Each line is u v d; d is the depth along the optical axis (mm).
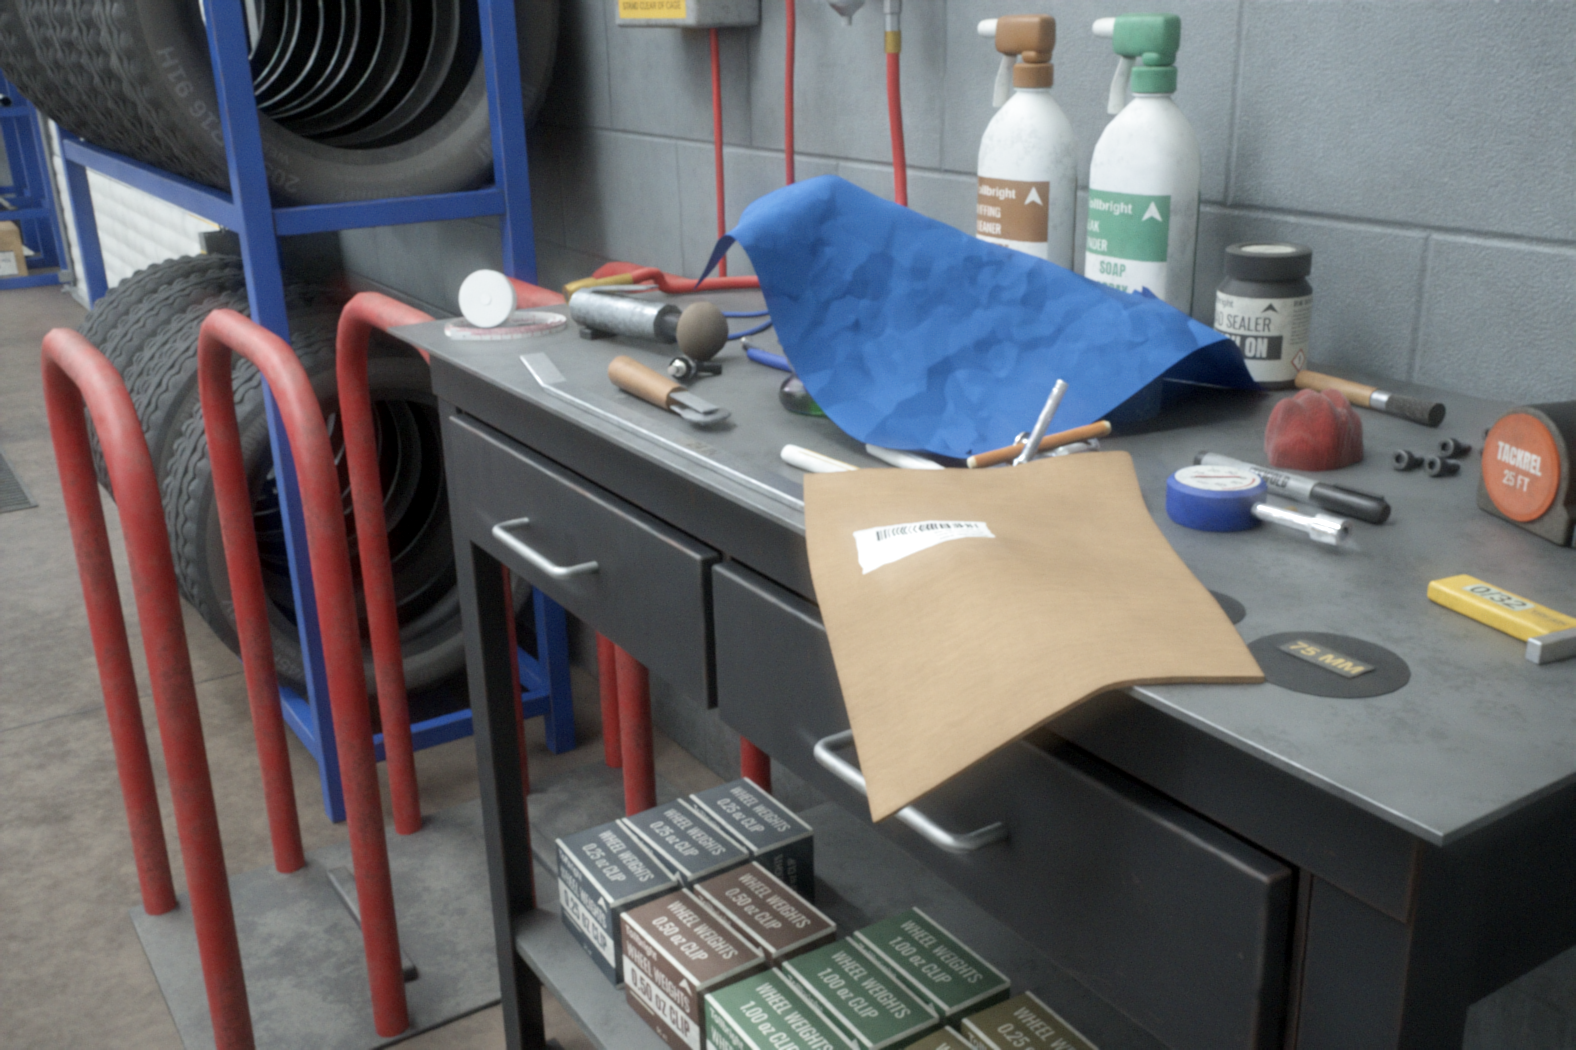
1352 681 688
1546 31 1079
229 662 2948
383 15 2555
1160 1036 757
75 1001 1955
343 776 1737
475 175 2242
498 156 2223
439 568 2842
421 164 2204
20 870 2256
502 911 1710
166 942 2056
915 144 1697
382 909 1795
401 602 2752
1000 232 1396
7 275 7032
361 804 1743
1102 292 1107
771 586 1022
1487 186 1138
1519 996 1262
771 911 1556
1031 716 711
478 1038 1858
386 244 3328
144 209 5118
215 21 1954
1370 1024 662
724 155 2049
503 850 1670
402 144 2205
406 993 1933
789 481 977
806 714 993
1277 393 1182
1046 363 1087
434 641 2612
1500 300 1147
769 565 1018
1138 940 756
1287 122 1274
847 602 824
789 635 990
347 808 1752
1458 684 687
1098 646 722
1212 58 1326
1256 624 757
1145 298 1129
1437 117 1160
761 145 1966
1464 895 648
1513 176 1119
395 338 2468
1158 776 736
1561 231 1098
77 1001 1955
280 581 2716
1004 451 1000
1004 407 1076
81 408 1883
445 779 2478
